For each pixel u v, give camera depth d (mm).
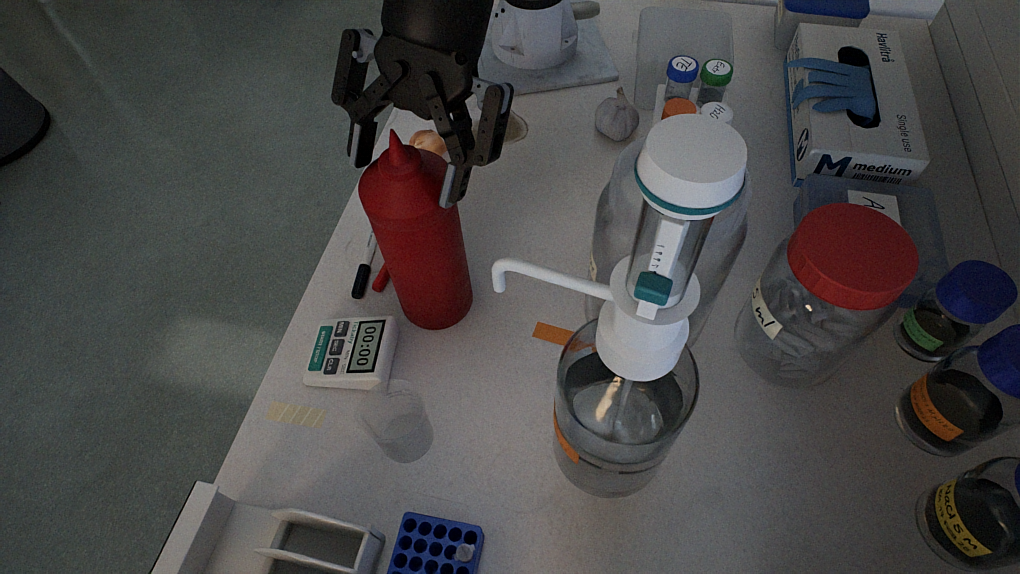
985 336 588
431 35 388
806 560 481
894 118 675
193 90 2295
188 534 444
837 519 498
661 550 490
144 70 2381
